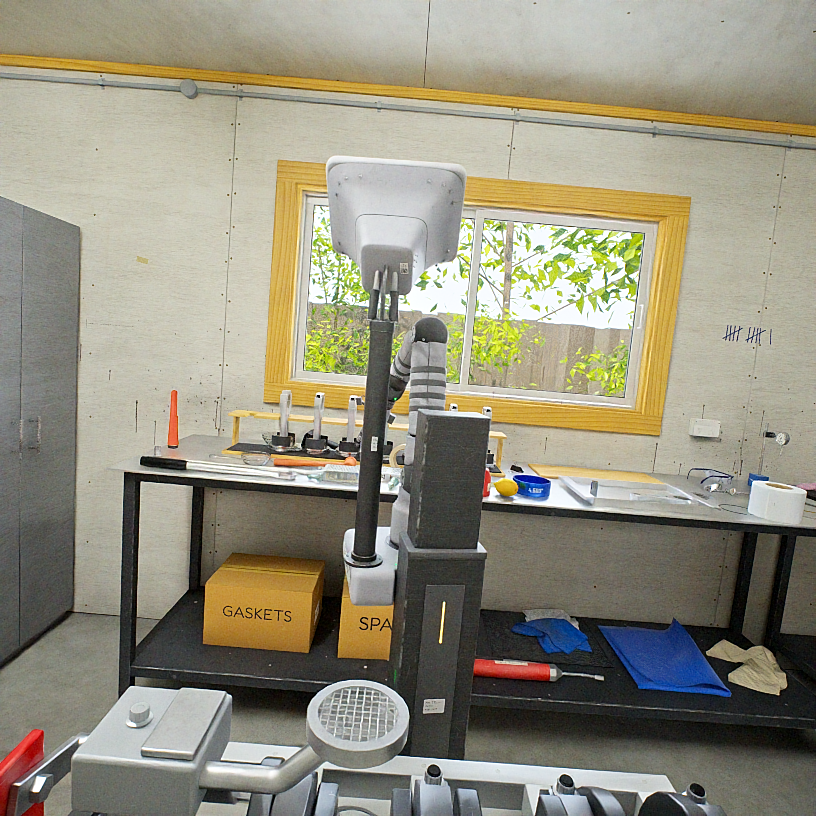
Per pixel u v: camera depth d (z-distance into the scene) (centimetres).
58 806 145.1
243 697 197.5
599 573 242.1
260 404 234.3
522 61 193.0
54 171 224.0
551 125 221.8
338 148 222.9
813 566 241.7
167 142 222.8
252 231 226.5
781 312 229.7
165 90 220.6
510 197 223.1
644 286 233.2
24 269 193.0
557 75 200.3
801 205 225.0
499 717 198.6
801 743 197.0
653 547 240.8
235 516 239.6
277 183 222.6
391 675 114.0
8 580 198.0
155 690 44.4
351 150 223.0
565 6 161.1
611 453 236.3
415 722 108.8
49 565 221.8
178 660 181.6
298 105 221.1
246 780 37.8
